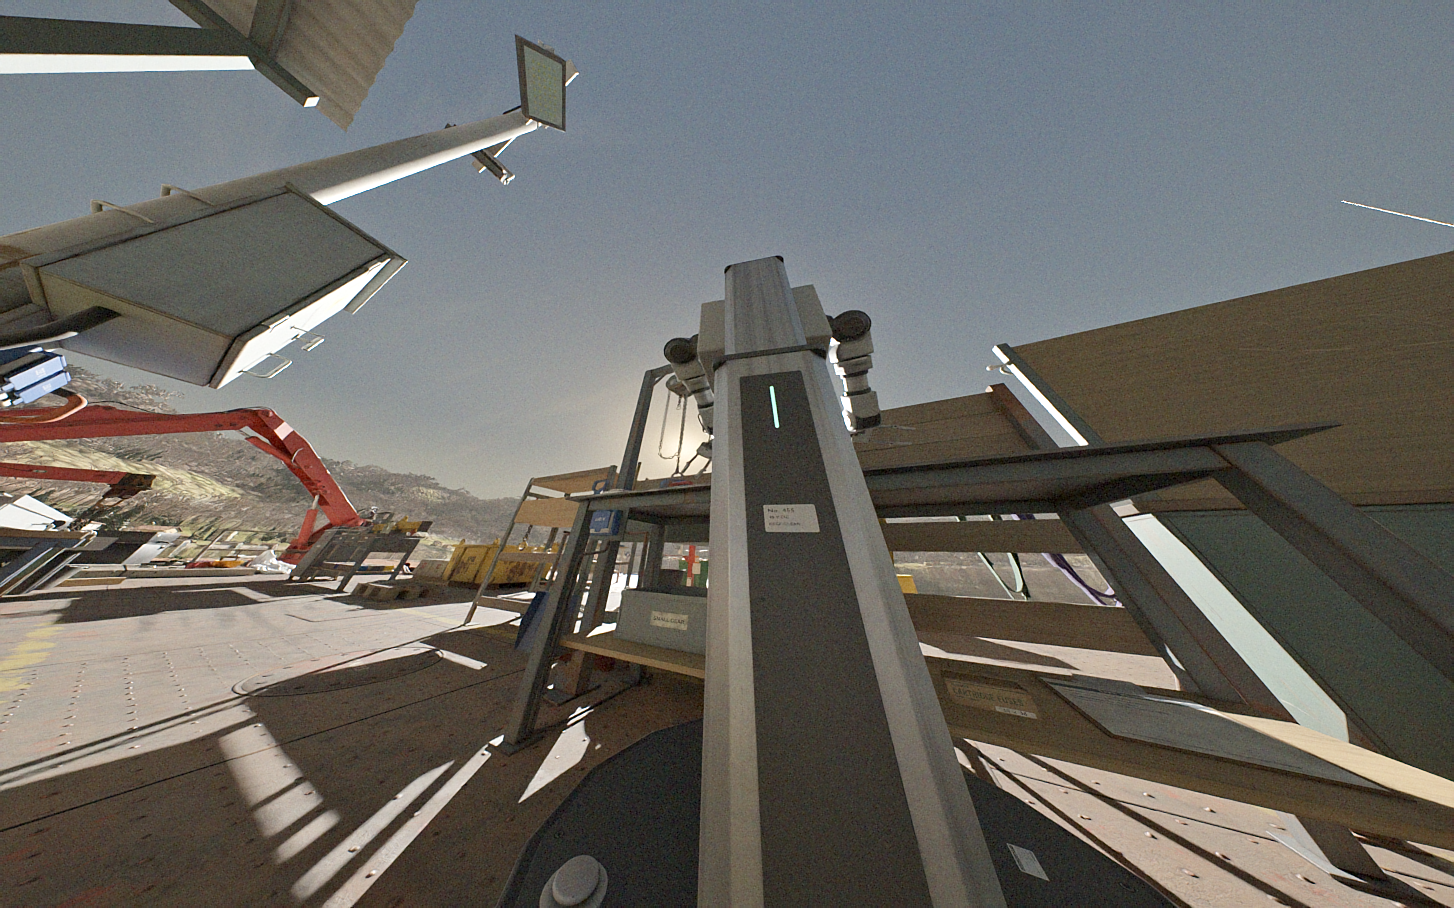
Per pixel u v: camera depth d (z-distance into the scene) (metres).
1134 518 0.878
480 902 0.373
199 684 0.935
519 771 0.600
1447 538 0.616
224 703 0.826
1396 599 0.327
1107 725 0.446
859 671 0.182
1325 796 0.320
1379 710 0.554
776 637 0.202
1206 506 0.771
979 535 0.987
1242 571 0.702
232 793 0.526
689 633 0.769
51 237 0.478
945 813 0.146
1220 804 0.567
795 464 0.280
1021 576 0.915
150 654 1.174
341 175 0.830
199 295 0.501
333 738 0.688
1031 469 0.534
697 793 0.298
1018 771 0.643
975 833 0.149
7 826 0.454
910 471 0.623
